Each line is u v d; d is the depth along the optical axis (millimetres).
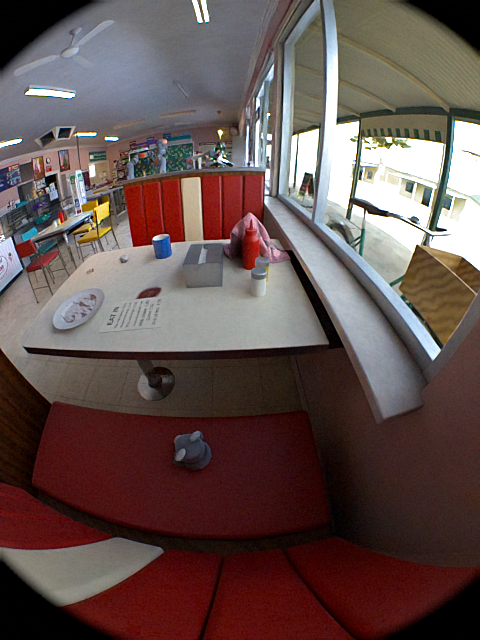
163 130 7364
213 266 670
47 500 311
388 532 281
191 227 1463
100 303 617
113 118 3604
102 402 1075
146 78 1882
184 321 587
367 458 490
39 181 3712
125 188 1233
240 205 1409
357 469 530
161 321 582
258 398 1189
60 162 4453
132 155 3970
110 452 503
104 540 227
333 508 626
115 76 1415
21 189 3523
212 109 4913
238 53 1506
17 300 1889
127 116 3865
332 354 797
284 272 805
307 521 388
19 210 3172
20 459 384
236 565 222
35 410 595
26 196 3823
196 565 210
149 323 574
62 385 1106
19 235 2304
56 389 1070
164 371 1292
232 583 149
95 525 323
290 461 535
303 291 711
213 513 410
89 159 6210
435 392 293
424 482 251
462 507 123
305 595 97
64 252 3068
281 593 112
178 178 1259
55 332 524
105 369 1267
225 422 634
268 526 384
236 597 107
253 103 2446
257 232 769
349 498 531
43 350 474
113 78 1453
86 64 579
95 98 1904
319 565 181
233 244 818
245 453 557
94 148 6281
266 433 608
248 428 620
